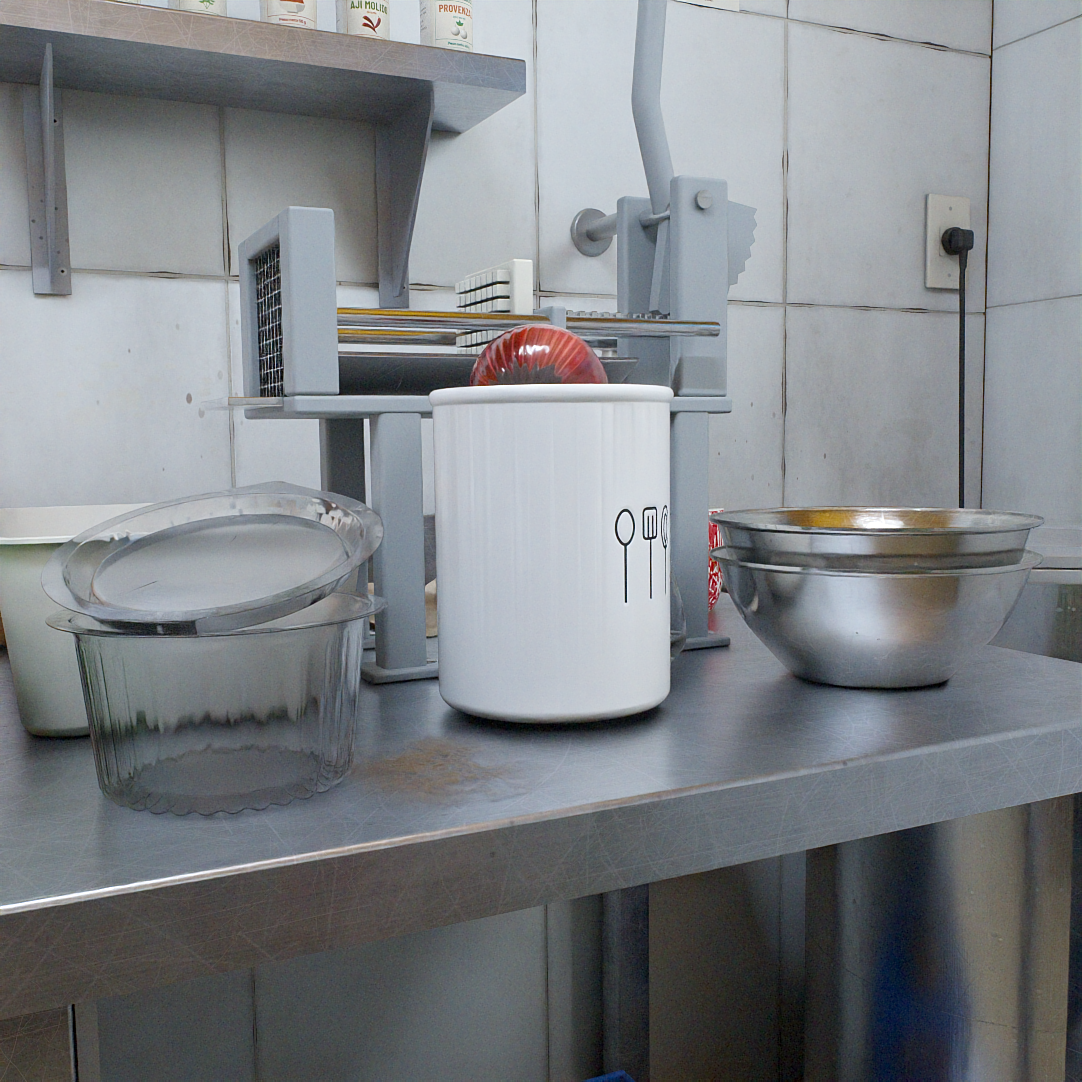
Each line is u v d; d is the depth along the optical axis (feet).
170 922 1.364
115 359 3.443
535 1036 4.269
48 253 3.309
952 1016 3.355
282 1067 3.849
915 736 1.943
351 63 3.183
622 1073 3.650
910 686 2.291
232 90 3.356
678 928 4.514
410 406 2.424
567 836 1.593
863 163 4.617
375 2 3.366
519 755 1.860
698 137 4.270
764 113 4.390
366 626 2.850
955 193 4.842
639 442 1.994
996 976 3.282
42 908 1.299
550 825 1.580
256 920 1.409
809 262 4.538
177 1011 3.678
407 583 2.456
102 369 3.429
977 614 2.180
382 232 3.753
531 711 1.983
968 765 1.922
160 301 3.485
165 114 3.450
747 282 4.417
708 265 2.825
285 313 2.337
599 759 1.831
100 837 1.500
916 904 3.399
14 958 1.291
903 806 1.865
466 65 3.329
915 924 3.407
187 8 3.150
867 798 1.830
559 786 1.692
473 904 1.538
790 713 2.115
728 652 2.720
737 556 2.366
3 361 3.311
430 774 1.761
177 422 3.535
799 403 4.571
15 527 2.771
